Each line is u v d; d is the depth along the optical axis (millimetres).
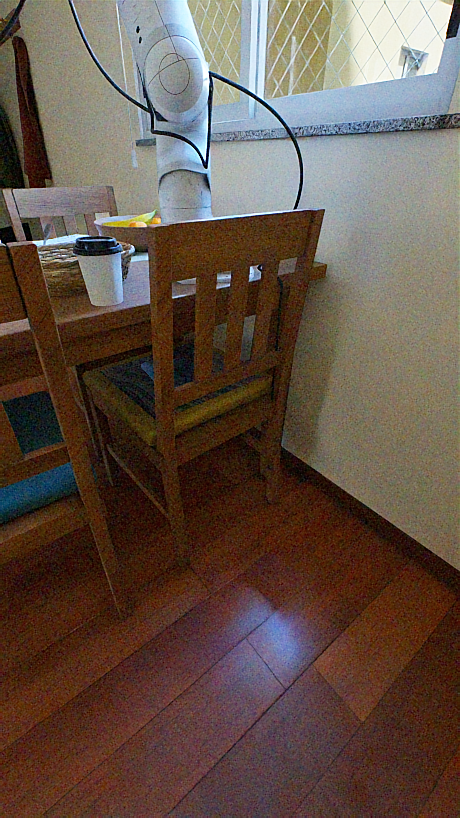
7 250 426
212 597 1000
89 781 703
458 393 829
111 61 1419
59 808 673
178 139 729
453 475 907
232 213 1192
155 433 860
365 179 826
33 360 654
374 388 999
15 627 935
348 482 1204
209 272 663
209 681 838
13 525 690
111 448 1209
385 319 905
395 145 755
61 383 548
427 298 810
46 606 979
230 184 1154
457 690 824
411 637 916
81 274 705
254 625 940
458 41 635
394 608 976
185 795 688
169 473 884
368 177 819
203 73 594
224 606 980
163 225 553
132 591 1014
